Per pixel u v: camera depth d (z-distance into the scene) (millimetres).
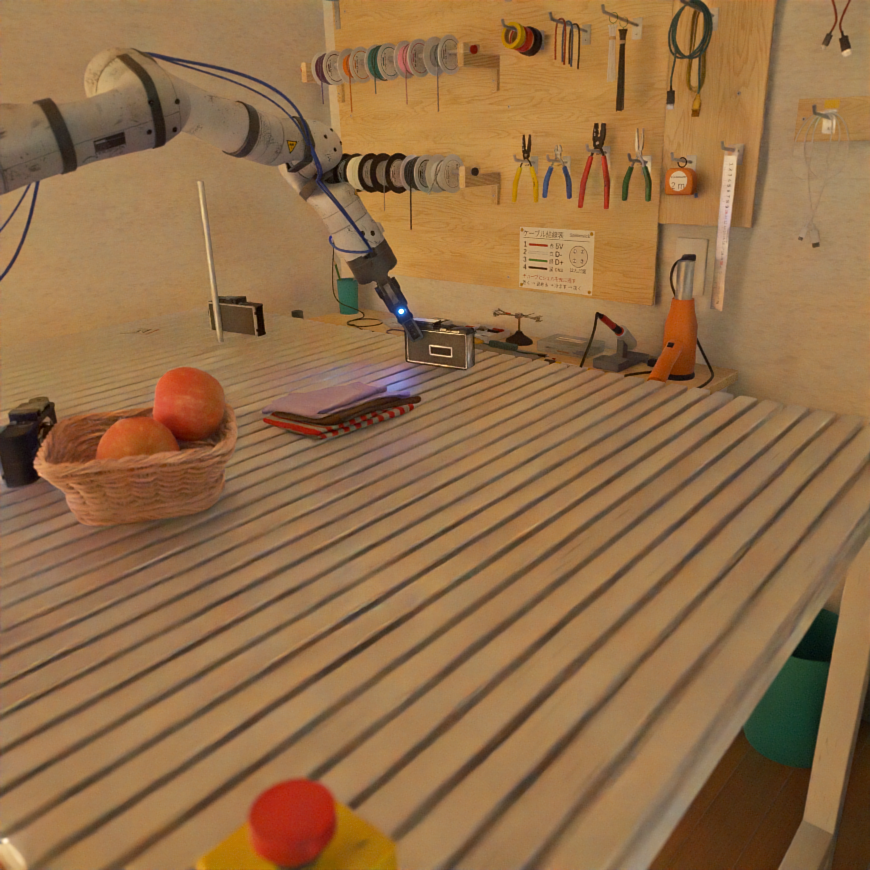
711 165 1601
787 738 1600
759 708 1629
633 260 1773
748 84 1512
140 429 817
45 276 1813
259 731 522
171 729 531
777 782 1585
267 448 1004
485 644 619
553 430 1057
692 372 1654
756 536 765
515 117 1871
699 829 1484
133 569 727
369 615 645
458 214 2065
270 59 2126
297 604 664
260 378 1304
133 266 1964
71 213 1826
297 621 640
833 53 1431
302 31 2182
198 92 1039
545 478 893
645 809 453
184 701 552
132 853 439
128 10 1824
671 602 651
